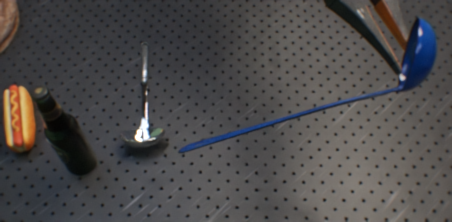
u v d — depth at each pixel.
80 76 0.996
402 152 0.869
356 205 0.811
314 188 0.832
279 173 0.851
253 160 0.868
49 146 0.897
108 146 0.893
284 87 0.965
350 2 0.565
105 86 0.978
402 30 0.574
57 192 0.840
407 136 0.895
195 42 1.044
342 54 1.013
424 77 0.508
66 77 0.995
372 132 0.896
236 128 0.909
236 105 0.941
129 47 1.041
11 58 1.031
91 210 0.819
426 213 0.799
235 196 0.827
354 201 0.816
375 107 0.930
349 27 1.059
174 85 0.975
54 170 0.872
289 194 0.827
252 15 1.089
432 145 0.876
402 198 0.816
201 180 0.847
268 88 0.964
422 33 0.491
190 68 1.001
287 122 0.915
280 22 1.074
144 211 0.815
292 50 1.023
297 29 1.060
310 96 0.950
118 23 1.086
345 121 0.912
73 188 0.844
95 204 0.825
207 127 0.913
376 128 0.901
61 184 0.849
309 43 1.034
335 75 0.980
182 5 1.117
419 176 0.840
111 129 0.916
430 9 1.087
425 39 0.490
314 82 0.970
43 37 1.066
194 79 0.983
